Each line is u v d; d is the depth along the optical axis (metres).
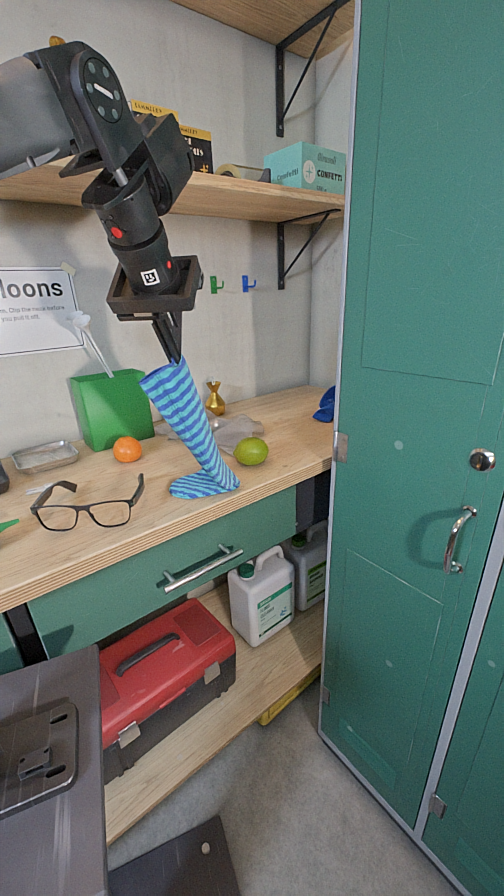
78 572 0.512
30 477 0.752
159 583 0.627
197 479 0.693
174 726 0.941
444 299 0.481
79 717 0.378
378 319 0.561
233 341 1.139
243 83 0.931
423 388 0.538
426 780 0.774
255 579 1.100
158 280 0.418
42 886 0.270
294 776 1.035
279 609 1.166
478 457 0.501
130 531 0.563
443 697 0.672
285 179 0.929
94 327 0.890
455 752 0.687
